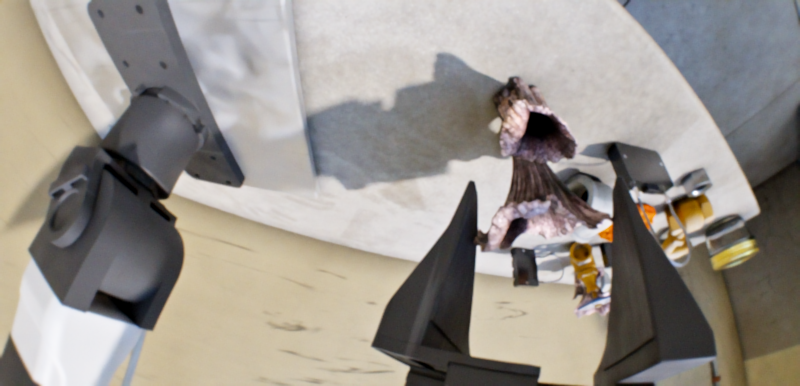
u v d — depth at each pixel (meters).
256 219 0.370
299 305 0.347
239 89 0.163
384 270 0.428
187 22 0.121
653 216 0.257
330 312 0.360
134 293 0.104
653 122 0.167
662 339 0.056
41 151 0.147
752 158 0.958
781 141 0.806
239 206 0.340
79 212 0.077
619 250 0.099
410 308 0.096
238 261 0.341
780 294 0.800
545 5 0.118
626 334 0.080
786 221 0.890
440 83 0.166
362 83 0.170
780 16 0.401
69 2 0.092
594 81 0.150
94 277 0.077
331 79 0.168
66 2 0.091
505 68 0.152
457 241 0.112
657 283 0.068
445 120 0.191
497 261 0.429
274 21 0.125
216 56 0.141
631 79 0.143
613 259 0.106
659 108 0.156
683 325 0.055
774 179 1.026
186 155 0.163
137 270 0.103
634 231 0.084
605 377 0.097
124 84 0.156
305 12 0.131
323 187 0.277
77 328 0.066
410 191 0.269
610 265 0.330
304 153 0.215
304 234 0.394
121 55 0.123
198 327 0.272
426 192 0.269
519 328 0.462
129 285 0.100
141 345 0.108
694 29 0.571
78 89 0.169
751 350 0.843
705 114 0.152
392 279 0.425
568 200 0.122
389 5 0.128
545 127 0.130
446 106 0.180
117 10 0.098
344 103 0.184
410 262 0.454
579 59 0.140
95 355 0.073
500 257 0.412
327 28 0.139
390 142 0.214
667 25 0.592
